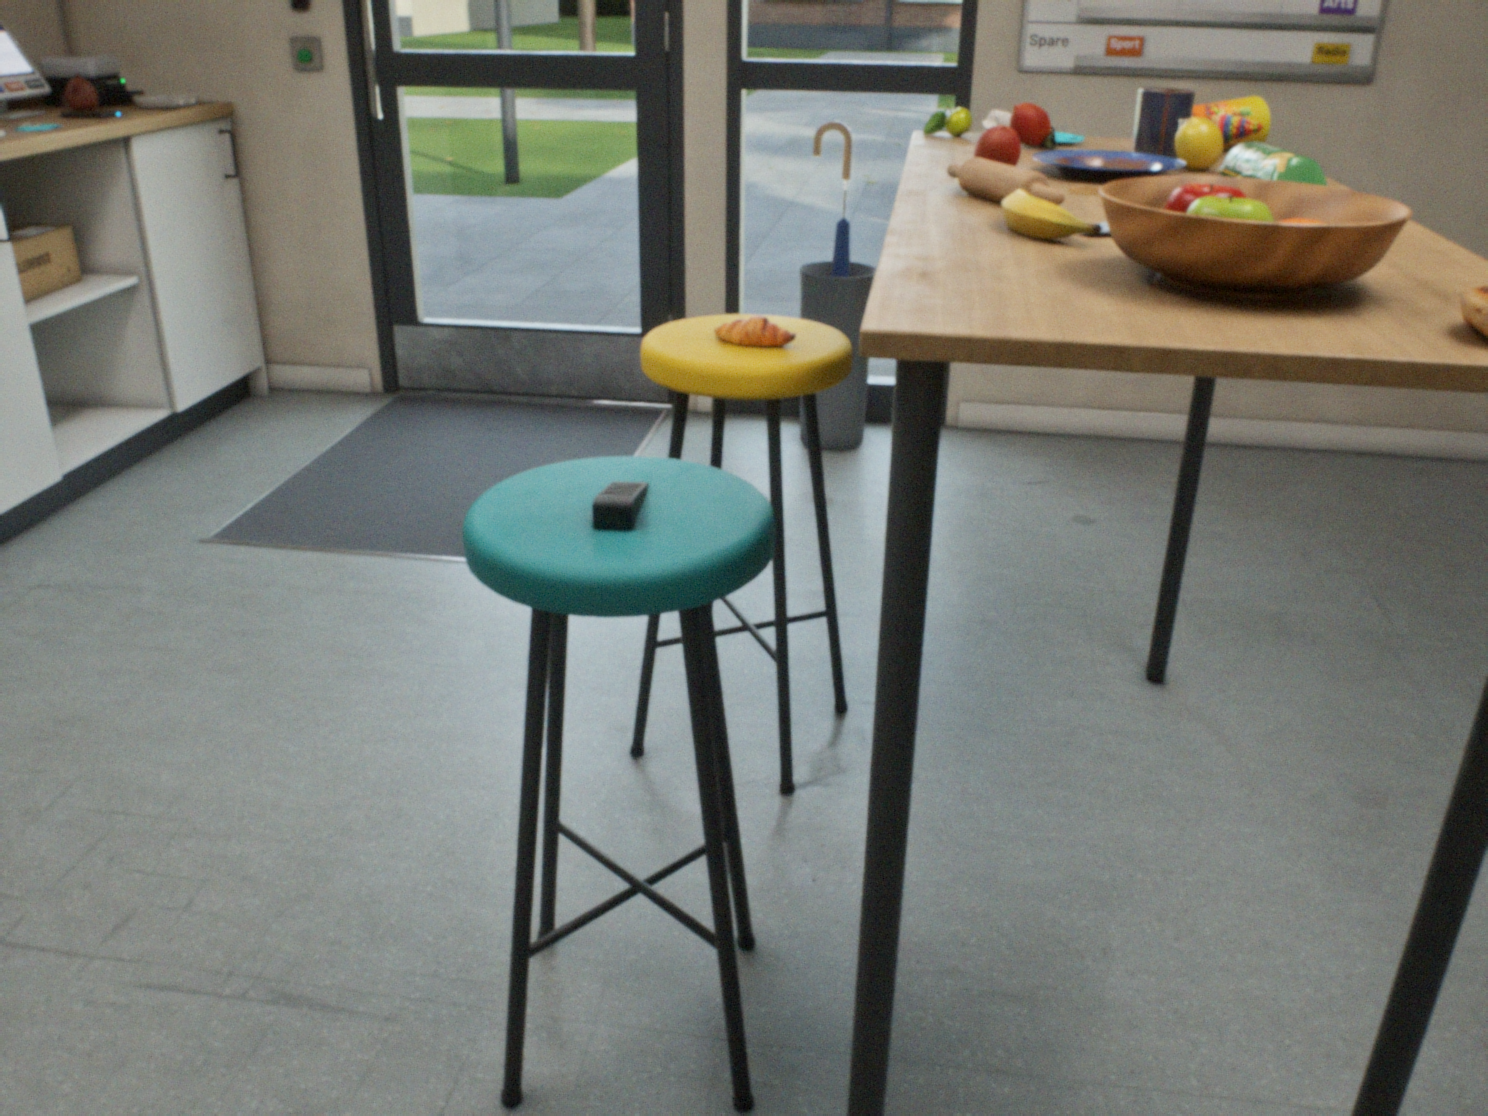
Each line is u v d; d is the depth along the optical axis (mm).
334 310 3951
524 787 1350
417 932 1764
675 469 1427
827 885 1869
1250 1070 1550
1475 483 3425
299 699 2329
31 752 2154
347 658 2471
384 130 3695
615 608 1193
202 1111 1474
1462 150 3277
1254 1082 1533
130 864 1887
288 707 2303
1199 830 1998
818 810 2039
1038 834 1986
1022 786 2105
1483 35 3159
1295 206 1128
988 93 3402
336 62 3629
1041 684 2412
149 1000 1634
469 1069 1542
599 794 2071
